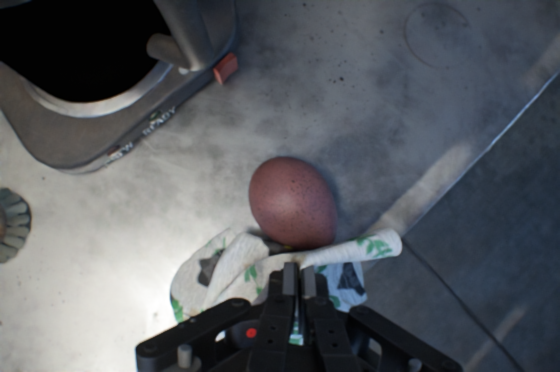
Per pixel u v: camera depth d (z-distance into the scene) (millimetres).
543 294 1289
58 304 381
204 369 194
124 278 386
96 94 347
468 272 1292
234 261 367
